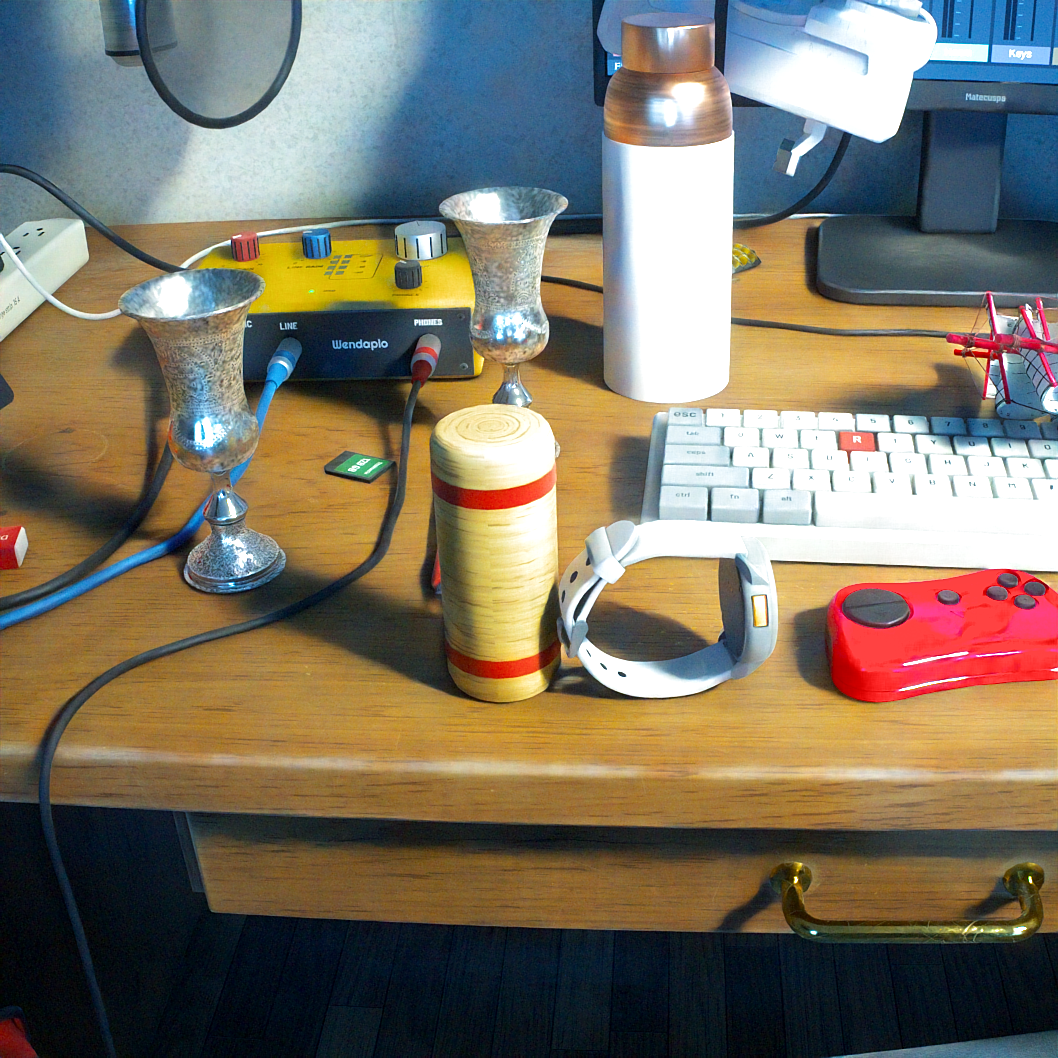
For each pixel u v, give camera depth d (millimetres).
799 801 507
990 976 1355
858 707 533
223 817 554
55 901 1096
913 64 807
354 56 1069
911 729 519
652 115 697
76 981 1134
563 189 1116
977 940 514
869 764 503
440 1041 1313
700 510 627
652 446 690
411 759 514
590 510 674
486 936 1434
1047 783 495
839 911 557
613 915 566
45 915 1076
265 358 804
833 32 798
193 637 577
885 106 817
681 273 739
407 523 668
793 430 679
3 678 564
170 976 1369
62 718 526
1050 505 616
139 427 775
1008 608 555
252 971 1395
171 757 519
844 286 907
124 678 563
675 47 686
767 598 510
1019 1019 1304
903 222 1028
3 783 533
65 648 583
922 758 504
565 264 992
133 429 773
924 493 629
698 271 741
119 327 917
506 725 530
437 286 806
